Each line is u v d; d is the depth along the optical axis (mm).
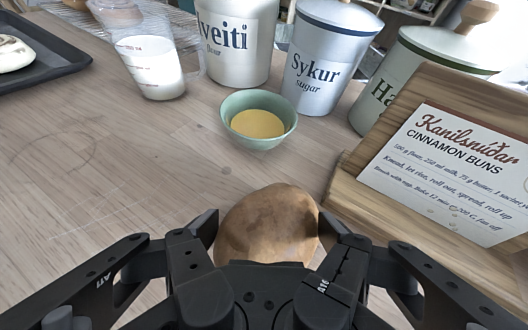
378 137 179
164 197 178
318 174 222
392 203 194
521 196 146
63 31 356
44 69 266
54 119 219
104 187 176
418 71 143
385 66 223
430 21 1332
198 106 271
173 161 205
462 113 141
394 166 182
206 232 106
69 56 297
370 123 258
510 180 145
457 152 153
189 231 88
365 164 198
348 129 287
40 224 149
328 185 204
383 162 185
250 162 219
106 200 168
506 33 1005
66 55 299
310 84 247
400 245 76
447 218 180
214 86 310
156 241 87
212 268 53
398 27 1658
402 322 142
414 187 182
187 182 191
